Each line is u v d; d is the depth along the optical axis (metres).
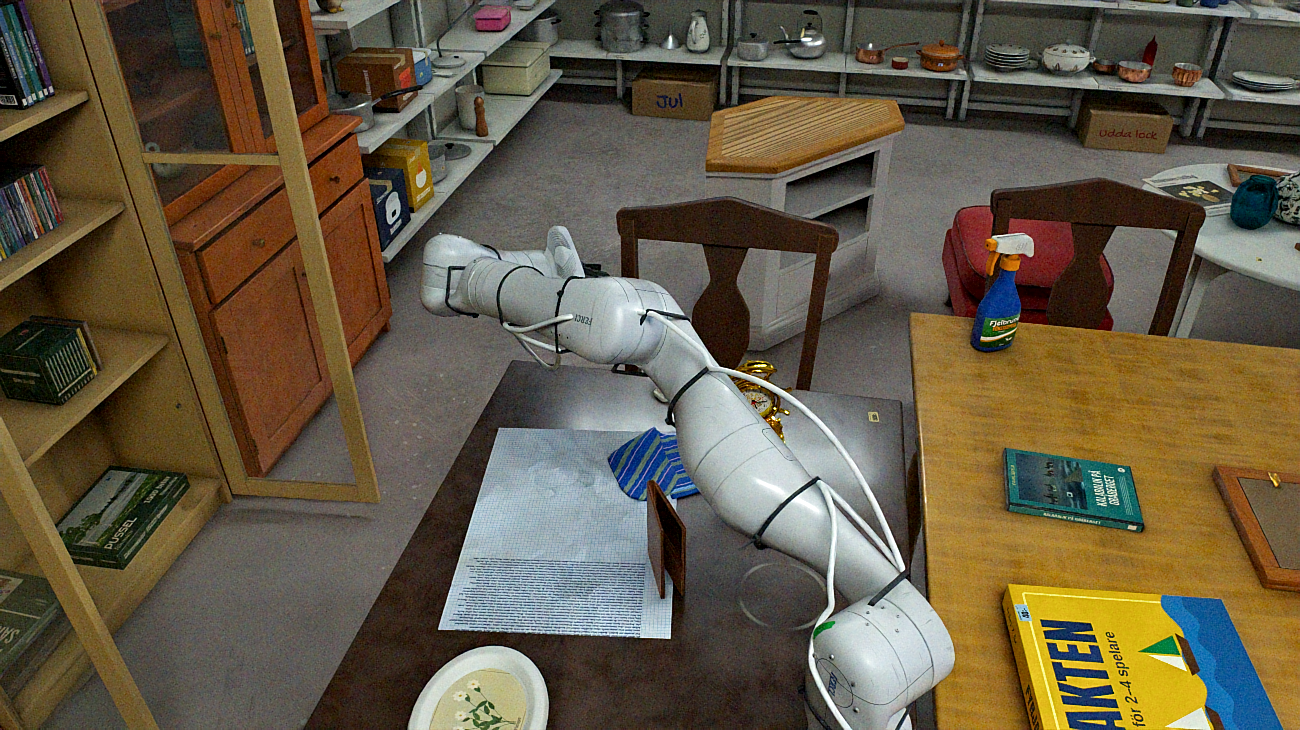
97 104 1.853
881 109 3.124
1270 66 4.625
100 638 1.435
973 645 1.140
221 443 2.334
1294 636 1.144
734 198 1.788
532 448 1.477
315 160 2.590
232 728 1.890
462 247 1.153
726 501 0.838
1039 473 1.389
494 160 4.490
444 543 1.301
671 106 4.958
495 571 1.257
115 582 2.104
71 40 1.773
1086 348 1.705
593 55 4.868
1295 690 1.077
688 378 0.928
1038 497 1.345
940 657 0.748
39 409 1.911
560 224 3.892
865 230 3.242
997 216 1.926
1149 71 4.481
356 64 3.098
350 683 1.104
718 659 1.137
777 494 0.821
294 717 1.915
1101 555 1.266
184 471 2.420
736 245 1.812
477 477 1.418
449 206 4.045
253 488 2.414
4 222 1.732
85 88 1.828
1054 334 1.745
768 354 3.070
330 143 2.613
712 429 0.857
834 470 1.433
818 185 3.158
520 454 1.464
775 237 1.793
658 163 4.457
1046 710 1.011
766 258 2.922
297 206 1.939
